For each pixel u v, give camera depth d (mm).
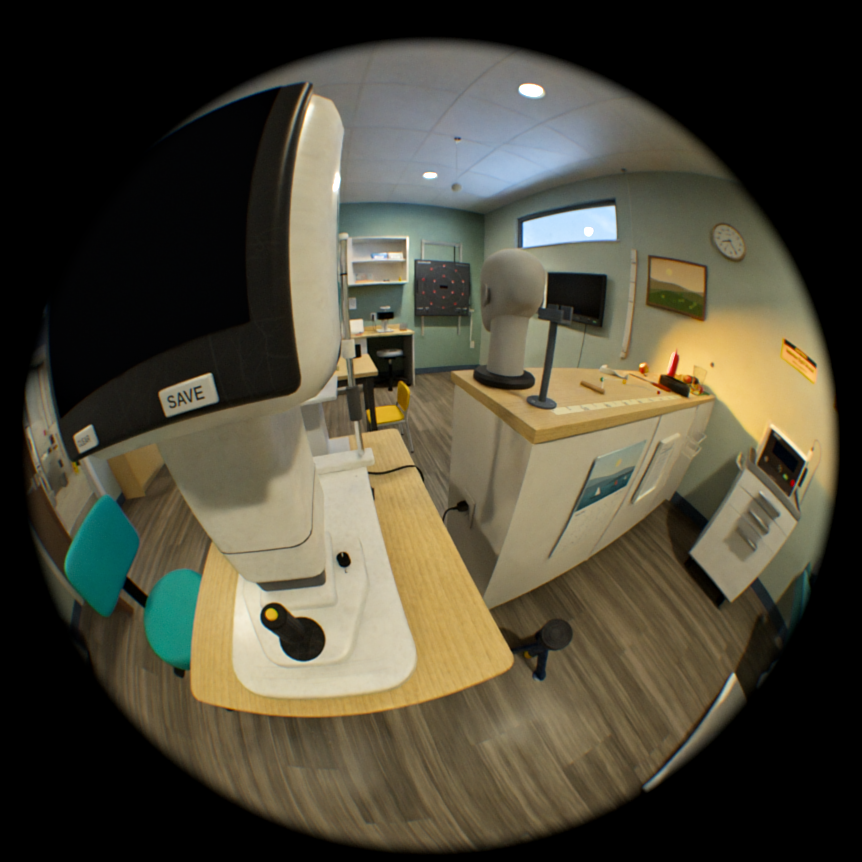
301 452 247
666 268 977
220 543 175
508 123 641
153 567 807
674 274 936
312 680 188
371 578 327
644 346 1458
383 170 1501
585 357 2115
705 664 322
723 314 680
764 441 415
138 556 810
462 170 1522
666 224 753
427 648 270
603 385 696
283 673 186
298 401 114
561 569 932
